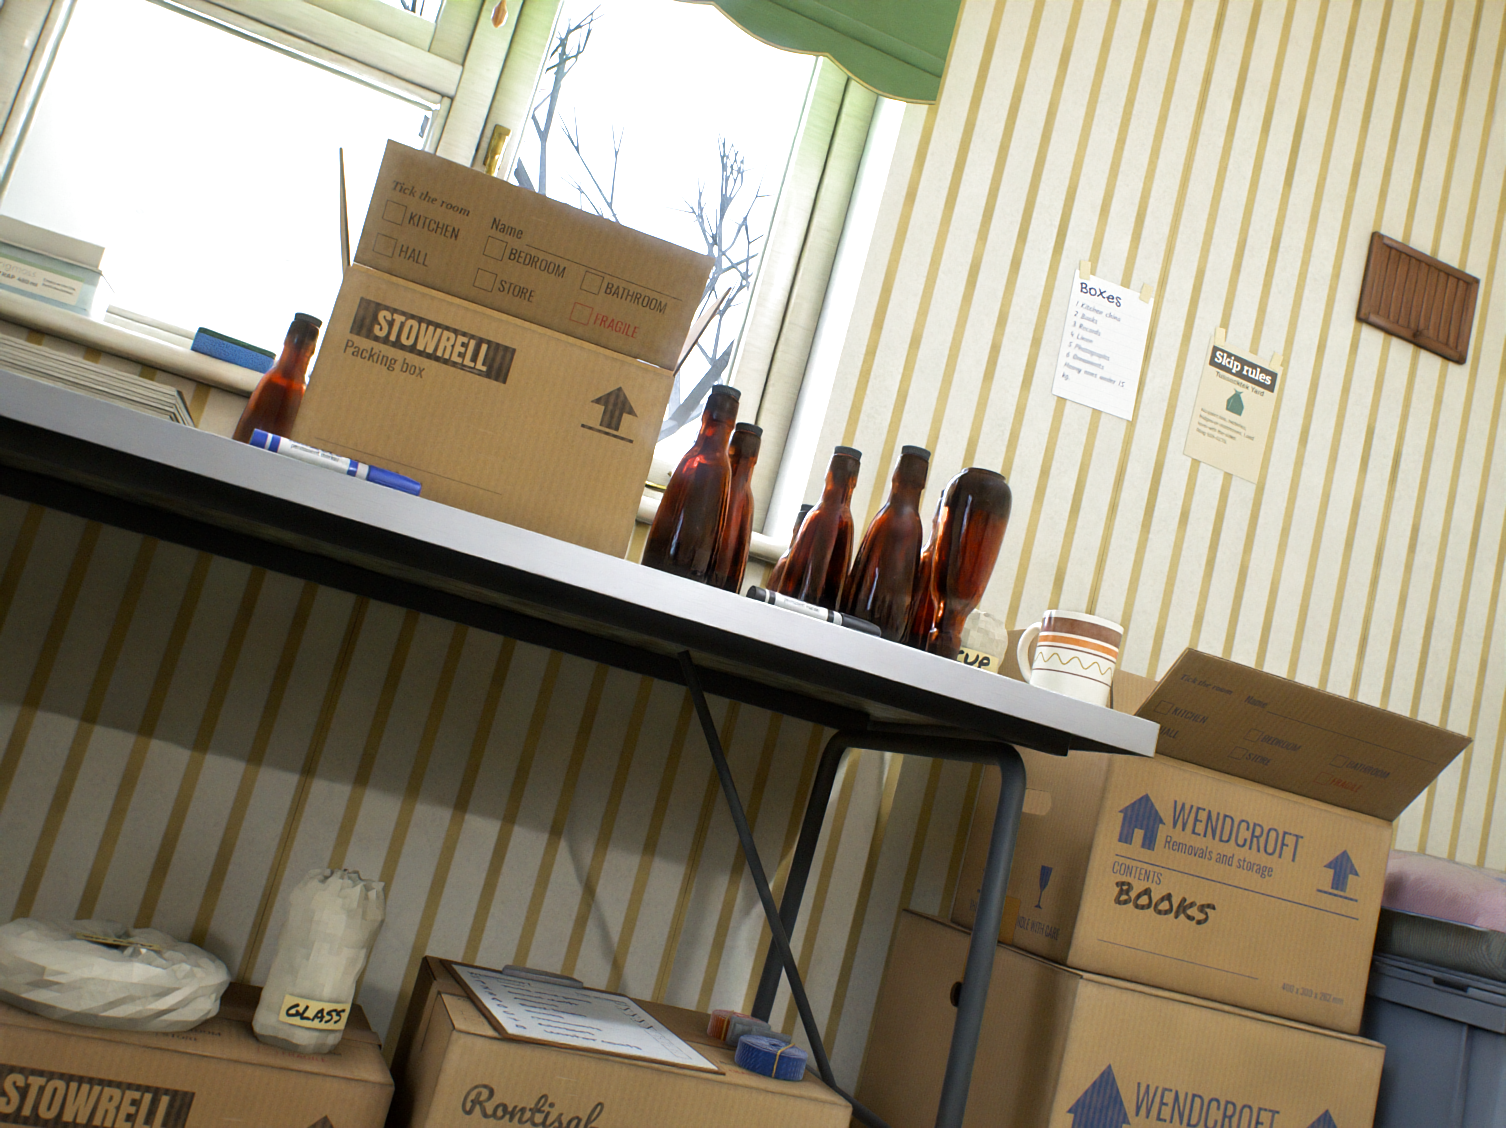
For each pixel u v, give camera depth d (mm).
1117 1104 1429
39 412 989
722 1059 1355
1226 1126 1474
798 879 1749
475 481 1175
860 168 2152
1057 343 2086
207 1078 1168
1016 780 1320
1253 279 2221
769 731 1879
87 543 1613
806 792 1890
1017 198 2083
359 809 1691
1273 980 1549
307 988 1246
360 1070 1236
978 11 2087
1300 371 2238
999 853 1303
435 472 1166
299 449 1074
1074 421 2085
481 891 1733
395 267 1169
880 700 1267
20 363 1006
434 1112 1182
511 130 1977
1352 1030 1575
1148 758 1527
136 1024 1176
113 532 1624
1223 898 1539
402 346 1168
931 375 2009
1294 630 2192
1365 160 2321
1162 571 2116
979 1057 1552
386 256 1164
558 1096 1217
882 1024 1779
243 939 1635
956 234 2042
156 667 1627
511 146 1982
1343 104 2315
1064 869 1533
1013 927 1599
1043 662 1339
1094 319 2111
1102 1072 1425
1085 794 1539
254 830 1649
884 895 1917
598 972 1774
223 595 1659
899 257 2007
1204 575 2142
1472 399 2358
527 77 1998
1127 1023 1440
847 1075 1877
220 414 1674
